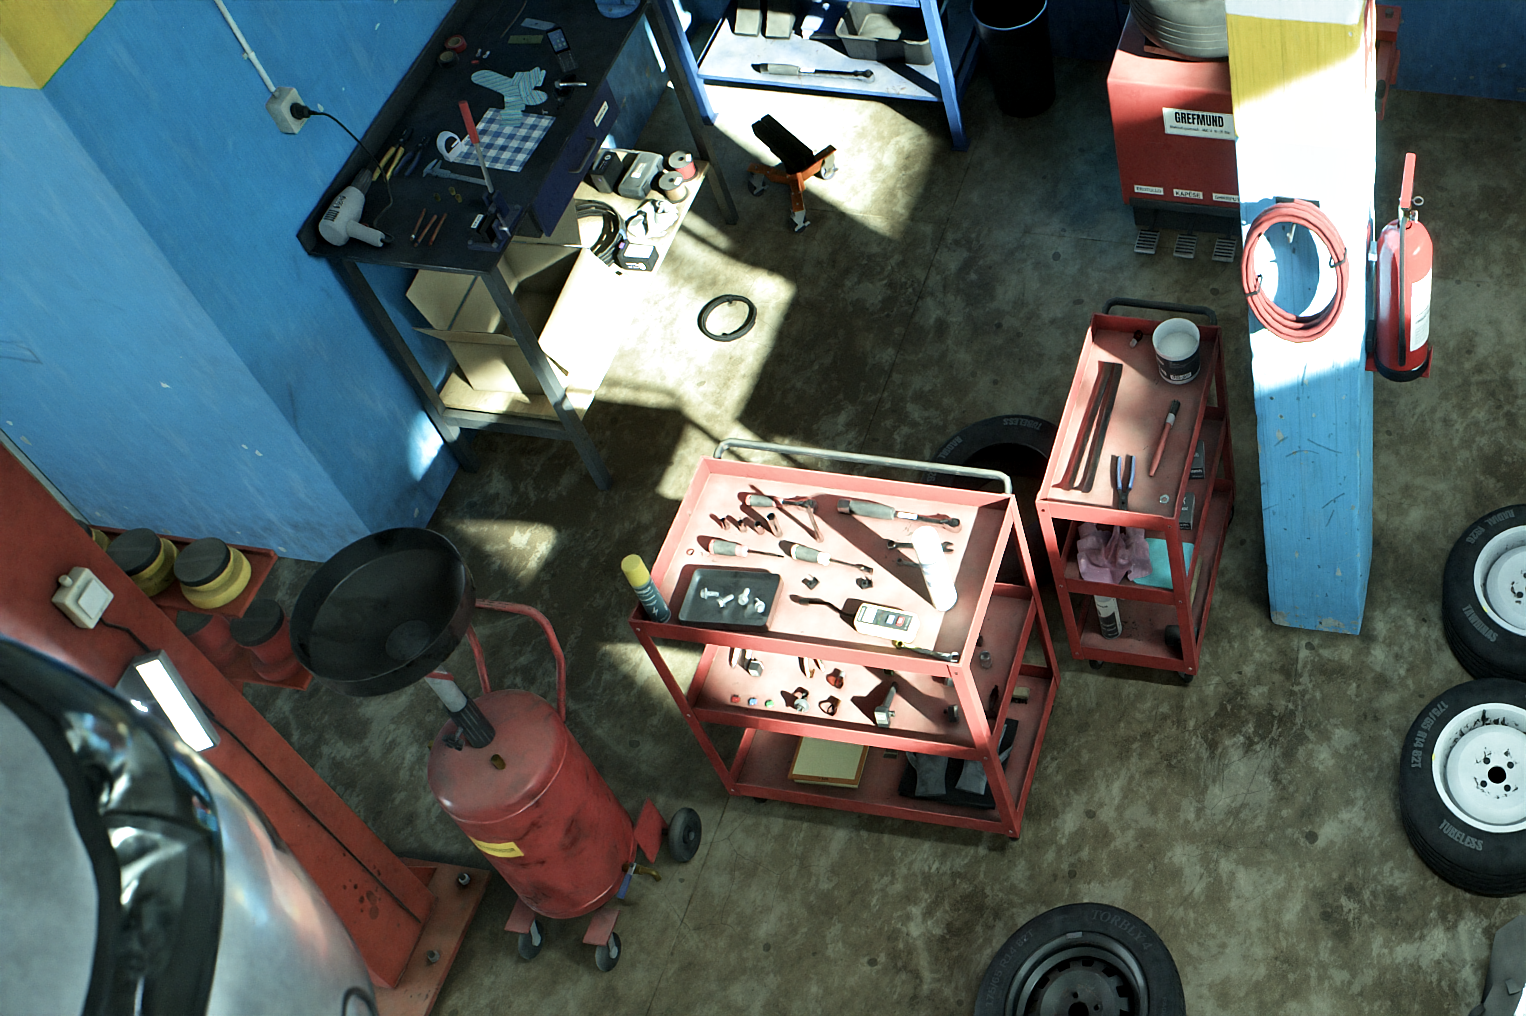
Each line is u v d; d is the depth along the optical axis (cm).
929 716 408.3
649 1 494.4
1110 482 416.0
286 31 427.4
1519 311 544.4
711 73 588.1
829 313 549.6
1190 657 448.9
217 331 416.5
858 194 580.8
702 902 434.0
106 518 497.9
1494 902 430.1
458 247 440.9
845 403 527.8
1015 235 568.2
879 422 523.2
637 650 477.6
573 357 488.7
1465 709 441.6
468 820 374.2
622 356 540.7
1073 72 614.9
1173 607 467.5
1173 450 421.4
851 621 381.7
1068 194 578.9
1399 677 468.0
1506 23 577.6
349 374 463.9
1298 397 402.1
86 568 311.5
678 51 579.2
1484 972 419.7
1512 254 558.9
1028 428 496.9
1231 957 423.0
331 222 436.0
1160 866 437.3
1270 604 471.6
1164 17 494.6
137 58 383.1
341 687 327.9
